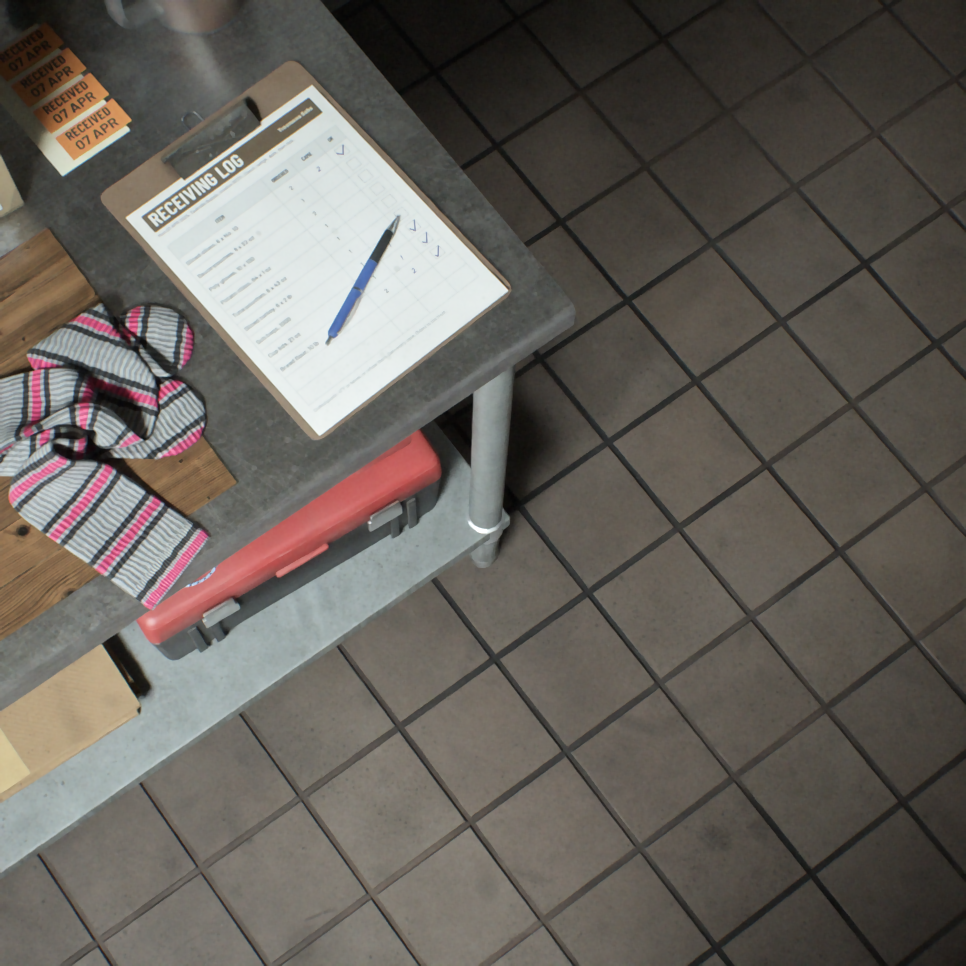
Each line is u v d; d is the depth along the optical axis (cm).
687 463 245.0
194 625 204.4
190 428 152.4
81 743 208.4
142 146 162.1
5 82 164.1
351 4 268.6
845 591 239.3
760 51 266.5
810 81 264.9
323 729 232.5
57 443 146.5
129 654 215.1
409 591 219.3
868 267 255.4
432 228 159.2
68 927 224.0
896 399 248.4
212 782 230.2
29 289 157.1
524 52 266.1
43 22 166.3
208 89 164.1
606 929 224.6
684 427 246.7
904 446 246.1
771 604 239.0
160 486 151.2
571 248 255.5
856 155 260.9
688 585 239.3
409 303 156.8
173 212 159.5
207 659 215.0
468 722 233.0
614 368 249.6
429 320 156.2
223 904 225.5
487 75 264.7
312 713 233.2
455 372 155.2
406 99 263.3
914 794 230.9
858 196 258.7
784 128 262.3
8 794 208.6
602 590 239.0
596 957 223.5
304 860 227.1
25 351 155.2
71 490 149.8
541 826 228.7
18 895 225.3
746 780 230.9
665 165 260.1
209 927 224.2
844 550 241.6
